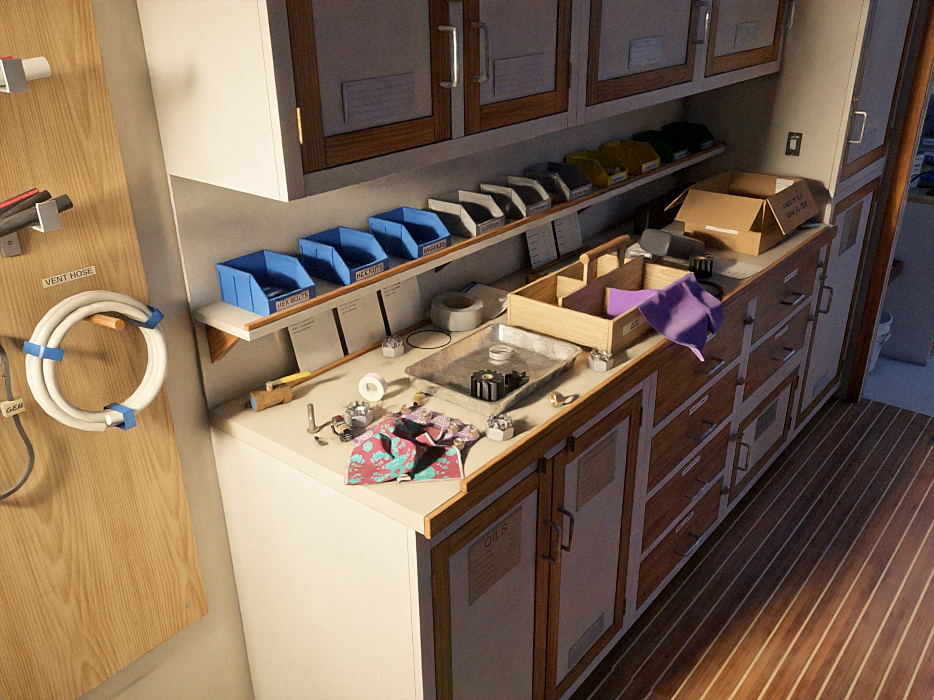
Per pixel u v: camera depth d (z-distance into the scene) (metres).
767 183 2.627
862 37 2.457
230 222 1.530
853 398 3.455
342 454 1.452
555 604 1.804
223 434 1.601
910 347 3.775
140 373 1.459
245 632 1.846
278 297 1.473
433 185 1.946
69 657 1.501
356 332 1.828
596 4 1.730
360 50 1.269
